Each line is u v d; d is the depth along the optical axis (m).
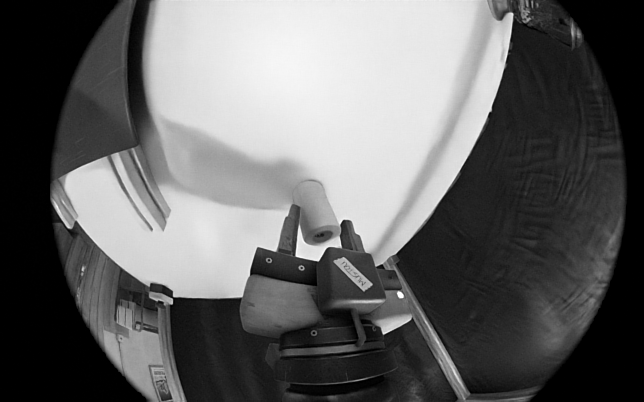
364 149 0.211
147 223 0.104
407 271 0.584
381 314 0.077
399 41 0.123
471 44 0.134
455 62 0.155
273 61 0.107
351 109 0.167
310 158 0.190
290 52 0.107
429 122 0.219
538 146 0.164
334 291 0.063
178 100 0.087
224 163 0.150
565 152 0.094
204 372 0.146
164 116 0.086
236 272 0.307
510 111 0.210
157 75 0.059
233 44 0.081
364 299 0.064
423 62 0.147
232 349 0.276
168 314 0.238
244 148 0.150
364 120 0.181
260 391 0.177
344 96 0.154
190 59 0.070
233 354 0.261
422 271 0.517
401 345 0.390
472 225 0.349
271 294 0.066
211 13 0.051
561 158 0.108
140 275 0.181
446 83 0.177
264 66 0.107
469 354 0.225
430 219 0.508
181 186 0.139
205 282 0.299
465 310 0.321
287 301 0.066
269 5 0.068
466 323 0.298
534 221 0.180
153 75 0.056
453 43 0.132
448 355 0.293
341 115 0.168
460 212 0.388
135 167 0.079
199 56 0.073
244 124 0.134
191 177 0.140
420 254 0.538
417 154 0.258
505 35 0.114
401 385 0.243
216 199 0.173
